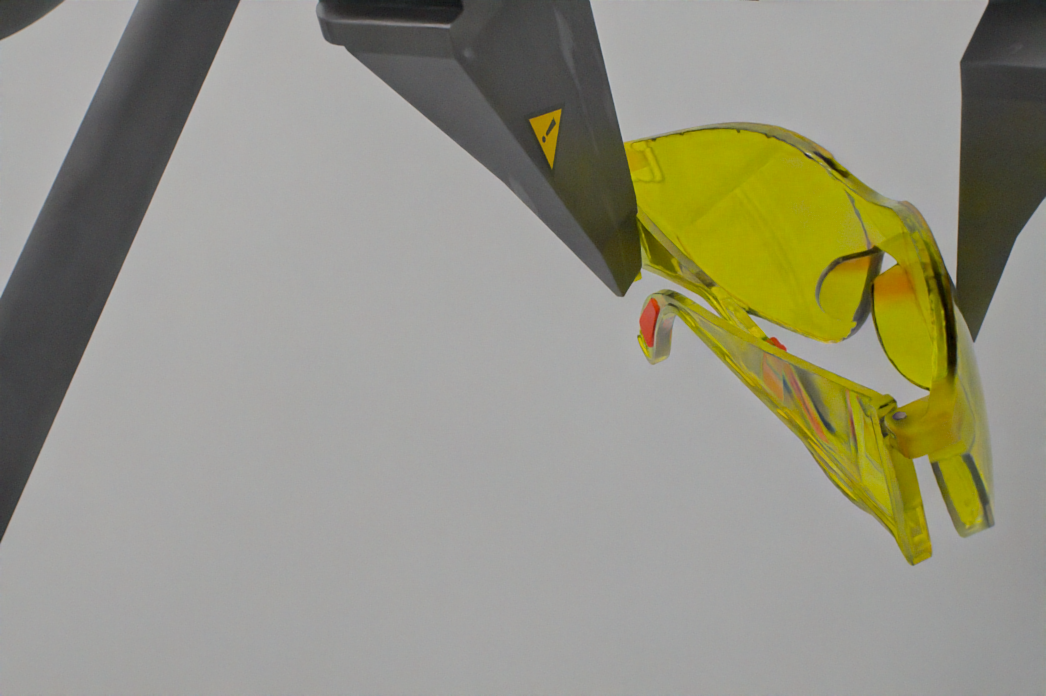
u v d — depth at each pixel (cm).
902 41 45.0
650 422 49.6
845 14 45.3
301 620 54.6
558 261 49.2
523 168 33.7
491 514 51.7
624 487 50.3
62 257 11.6
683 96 47.0
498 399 50.8
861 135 45.9
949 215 45.7
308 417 52.8
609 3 47.0
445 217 49.9
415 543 52.7
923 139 45.4
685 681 51.1
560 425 50.4
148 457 54.9
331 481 53.1
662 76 47.1
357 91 49.8
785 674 50.1
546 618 52.0
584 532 51.0
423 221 50.2
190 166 52.0
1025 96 27.1
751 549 49.6
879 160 45.9
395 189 50.2
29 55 52.8
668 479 49.8
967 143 28.6
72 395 55.2
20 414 11.3
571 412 50.2
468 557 52.3
